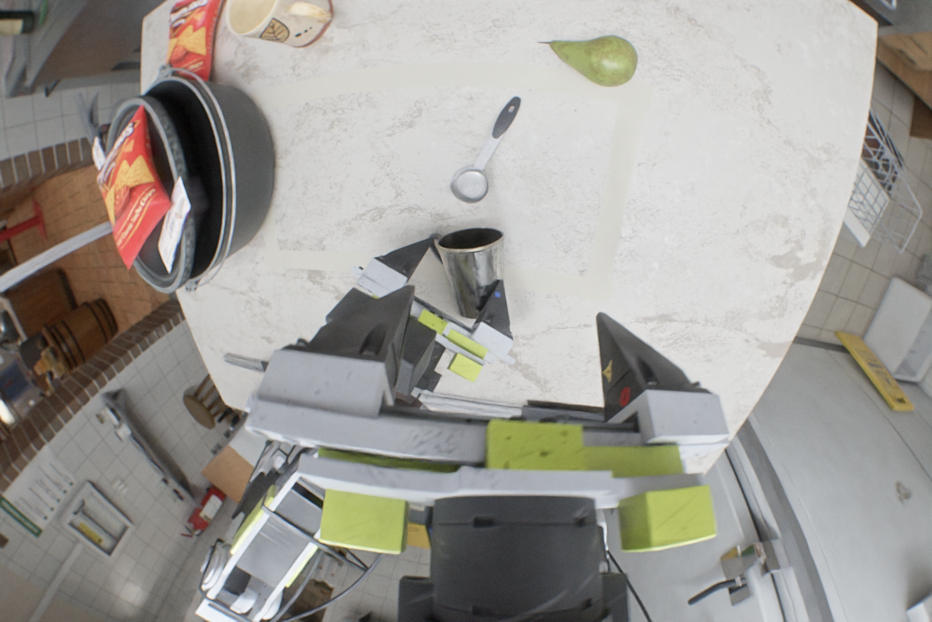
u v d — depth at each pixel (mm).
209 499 1574
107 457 859
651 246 386
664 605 797
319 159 352
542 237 395
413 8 244
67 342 1211
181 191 218
